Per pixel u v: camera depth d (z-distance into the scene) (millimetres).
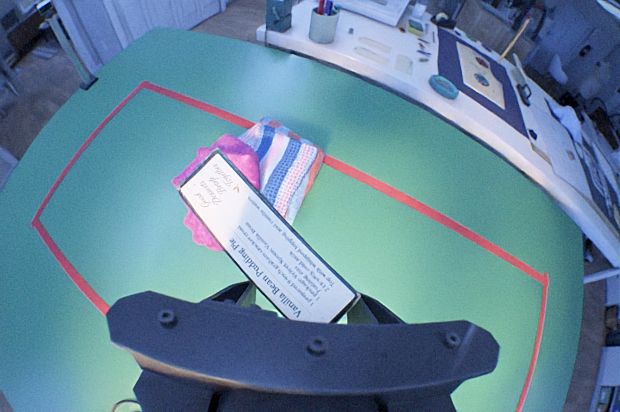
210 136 471
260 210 114
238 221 114
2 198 328
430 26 863
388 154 500
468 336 52
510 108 670
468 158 533
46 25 1841
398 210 447
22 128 1412
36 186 367
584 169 644
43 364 214
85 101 491
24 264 288
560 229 489
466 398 297
